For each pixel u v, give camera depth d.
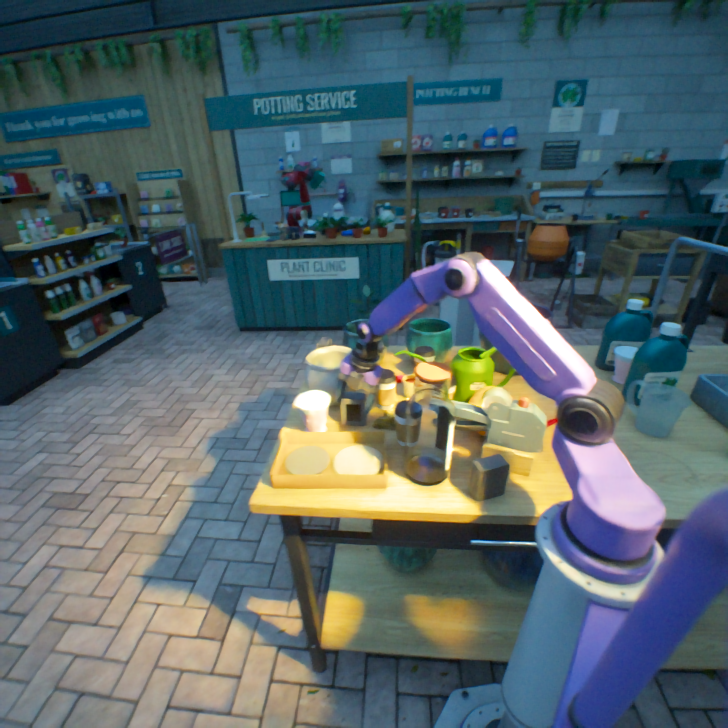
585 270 5.703
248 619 1.362
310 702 1.127
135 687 1.173
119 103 5.242
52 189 5.907
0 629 1.338
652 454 0.831
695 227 5.126
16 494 1.974
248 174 5.565
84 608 1.411
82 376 3.226
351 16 4.429
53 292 3.382
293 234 3.550
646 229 5.383
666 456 0.822
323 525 1.732
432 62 4.708
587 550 0.474
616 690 0.279
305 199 3.879
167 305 5.025
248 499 1.893
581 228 5.472
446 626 1.130
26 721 1.087
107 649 1.280
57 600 1.440
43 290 3.279
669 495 0.724
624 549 0.441
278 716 1.098
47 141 5.582
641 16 4.264
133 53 4.902
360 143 5.233
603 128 4.850
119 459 2.210
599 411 0.515
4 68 4.961
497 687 1.101
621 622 0.434
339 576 1.295
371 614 1.174
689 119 4.696
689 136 4.785
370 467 0.823
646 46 4.395
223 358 3.423
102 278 3.977
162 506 1.871
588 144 4.960
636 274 3.388
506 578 1.164
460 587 1.238
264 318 3.879
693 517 0.199
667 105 4.654
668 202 5.033
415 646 1.084
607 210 5.320
